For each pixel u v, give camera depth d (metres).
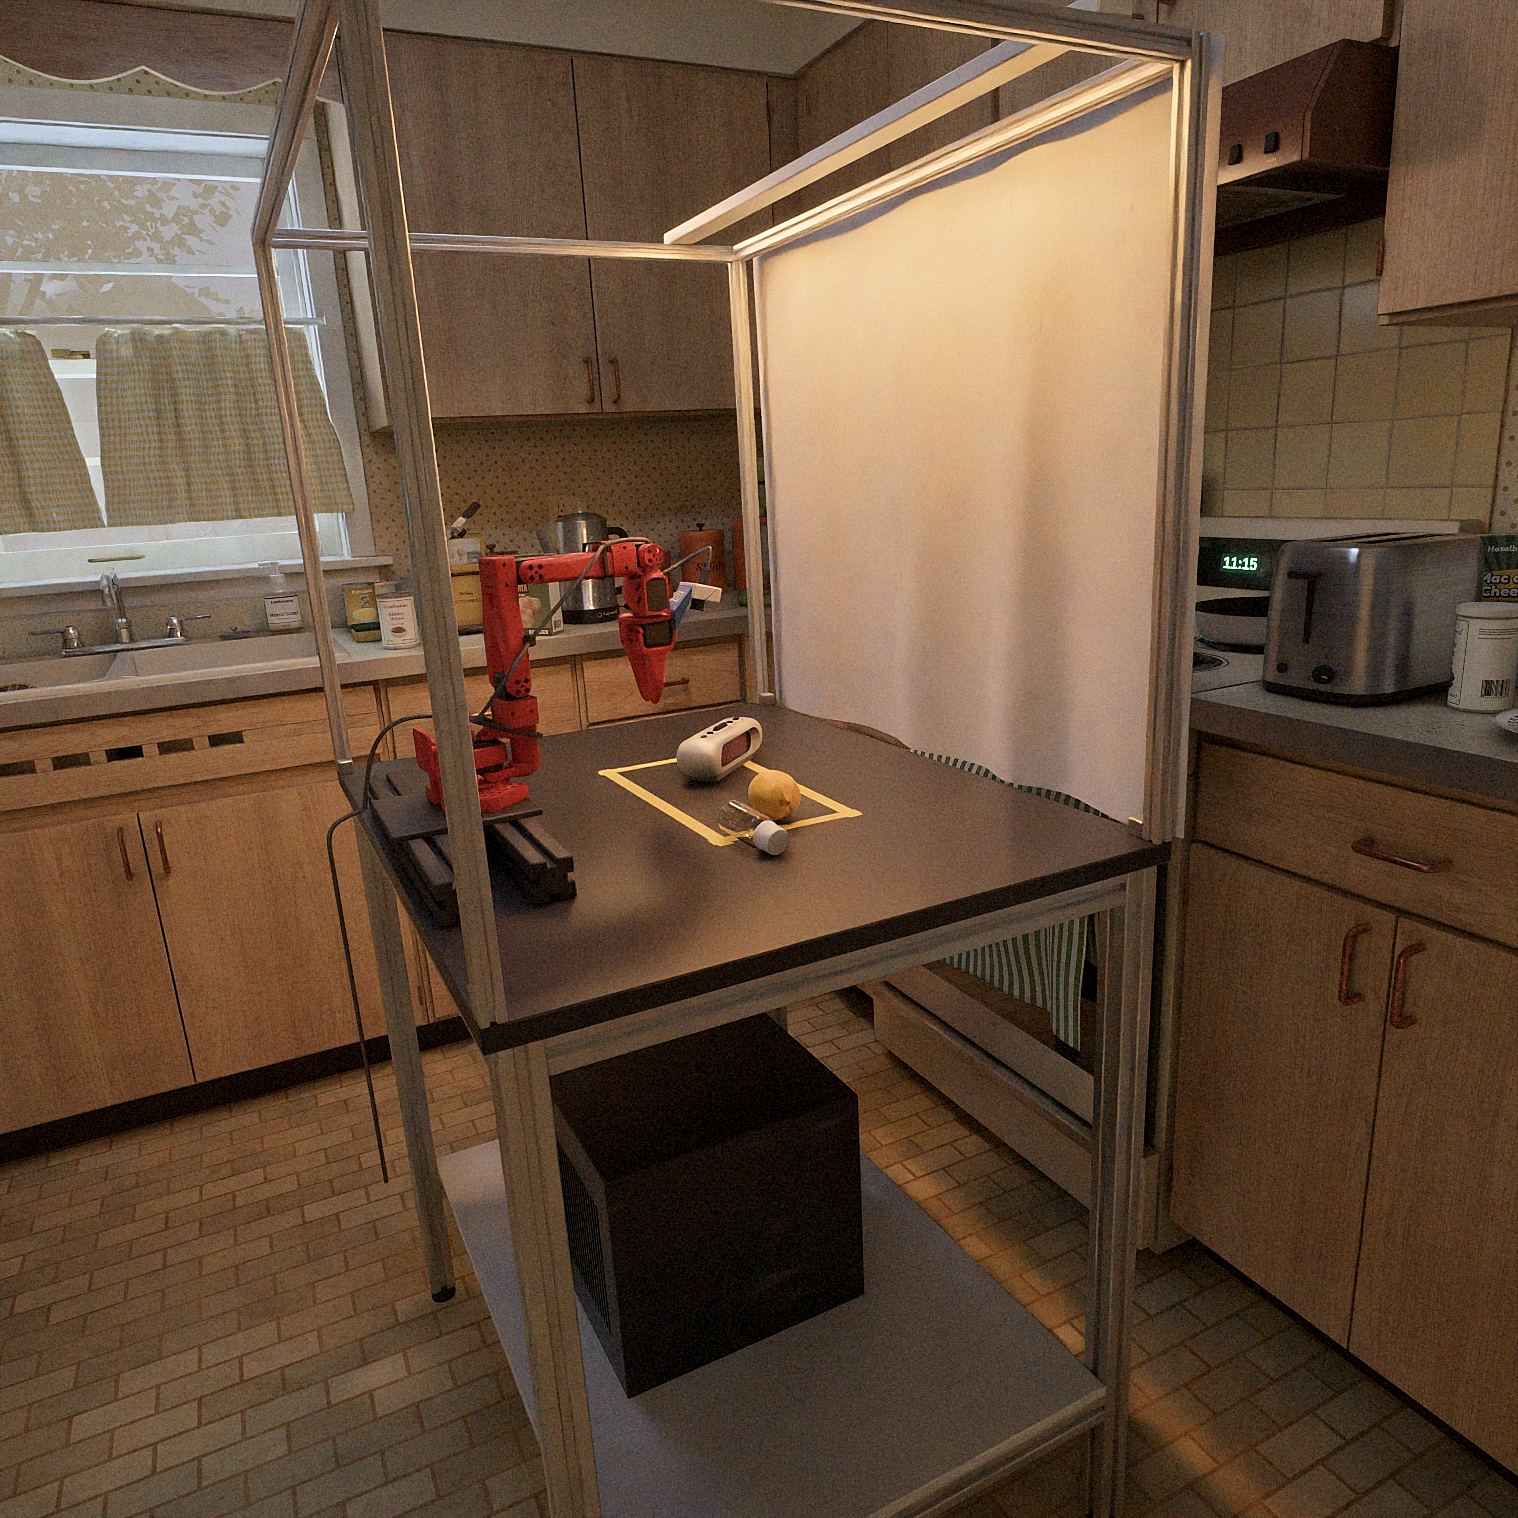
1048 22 0.788
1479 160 1.259
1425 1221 1.231
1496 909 1.110
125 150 2.381
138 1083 2.095
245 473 2.483
